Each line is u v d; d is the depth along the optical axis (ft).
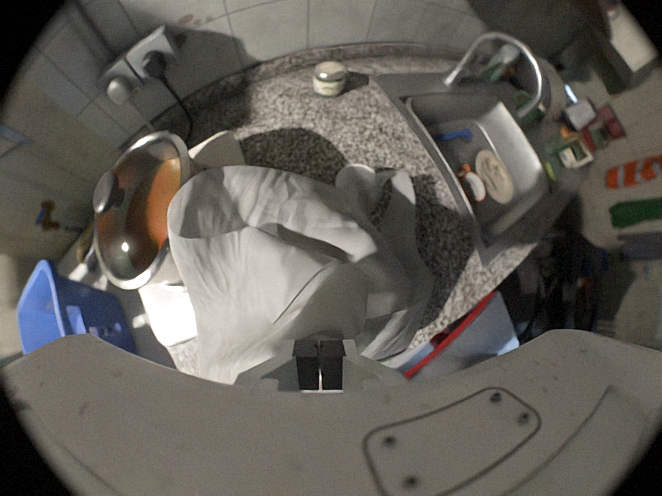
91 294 0.694
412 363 2.918
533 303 4.508
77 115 0.365
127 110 0.676
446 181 1.231
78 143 0.510
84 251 0.846
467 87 1.447
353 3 0.753
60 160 0.437
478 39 0.820
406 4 0.795
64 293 0.429
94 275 0.984
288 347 0.257
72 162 0.551
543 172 1.444
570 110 1.722
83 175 0.721
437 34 1.151
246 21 0.655
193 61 0.730
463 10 0.812
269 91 1.202
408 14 0.903
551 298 4.628
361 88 1.279
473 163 1.891
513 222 1.276
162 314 0.753
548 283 4.628
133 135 0.886
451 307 1.136
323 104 1.223
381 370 0.202
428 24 1.020
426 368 1.529
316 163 1.159
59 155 0.408
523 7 0.574
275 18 0.721
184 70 0.749
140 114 0.671
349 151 1.190
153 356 1.008
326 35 1.011
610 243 2.468
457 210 1.220
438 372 1.533
